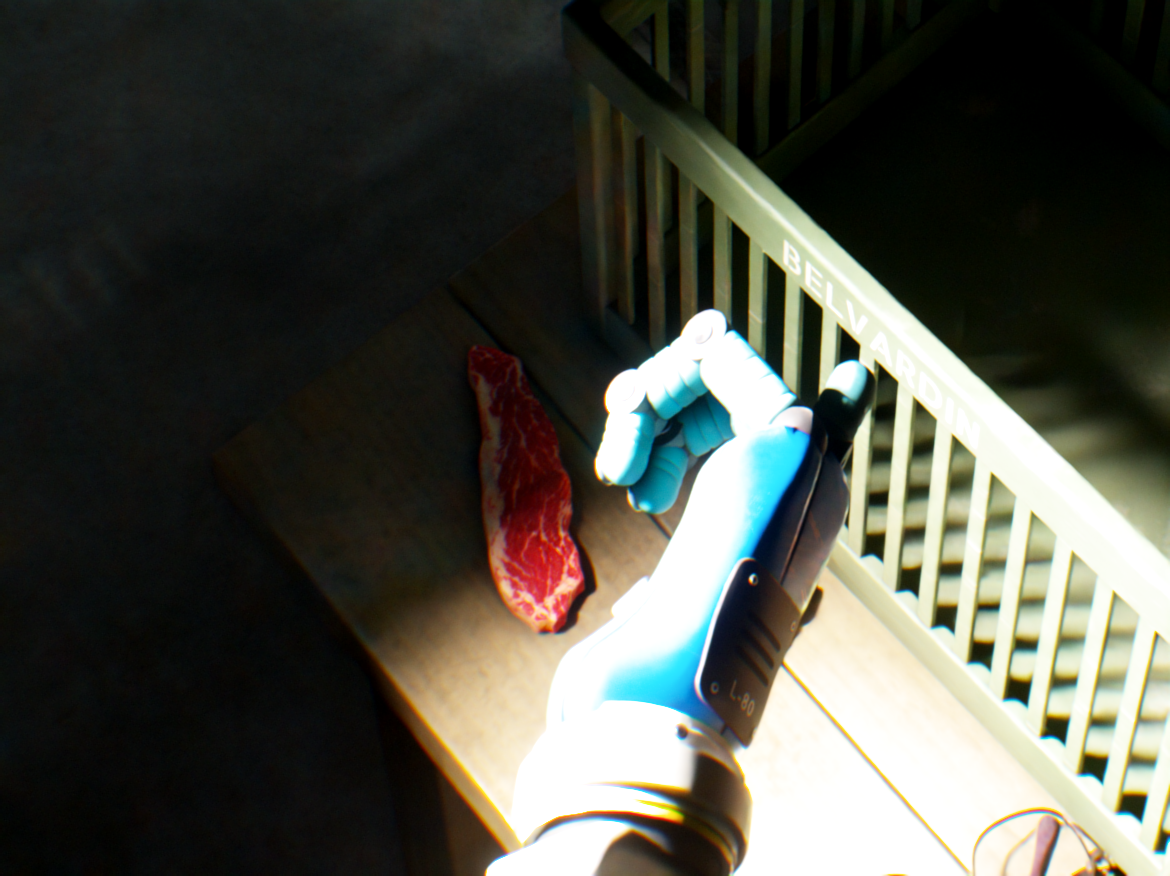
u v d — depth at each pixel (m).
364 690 2.214
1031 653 1.293
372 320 2.404
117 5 2.577
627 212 1.282
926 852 1.245
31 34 2.552
